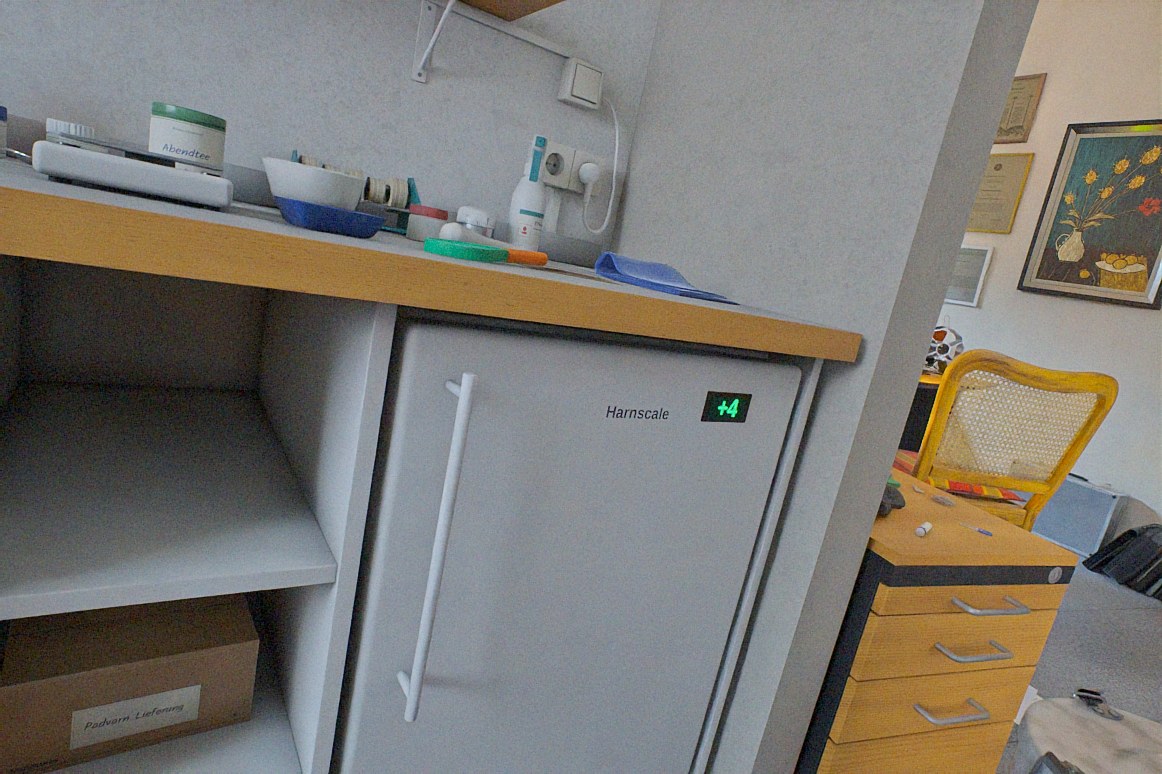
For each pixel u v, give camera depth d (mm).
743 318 695
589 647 771
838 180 893
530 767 775
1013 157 3583
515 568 677
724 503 832
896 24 834
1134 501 3075
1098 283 3218
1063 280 3341
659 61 1225
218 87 899
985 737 1135
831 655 1020
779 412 841
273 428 866
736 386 783
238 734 664
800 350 763
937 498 1248
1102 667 2013
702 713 941
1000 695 1117
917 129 804
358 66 985
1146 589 2789
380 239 647
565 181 1180
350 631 632
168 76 867
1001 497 1956
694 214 1124
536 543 683
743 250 1028
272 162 664
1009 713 1142
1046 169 3458
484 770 735
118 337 895
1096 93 3297
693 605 857
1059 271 3356
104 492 611
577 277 710
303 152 977
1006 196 3603
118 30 828
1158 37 3111
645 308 619
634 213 1262
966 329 3747
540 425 643
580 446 678
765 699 941
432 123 1067
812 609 917
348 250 460
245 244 424
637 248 1248
